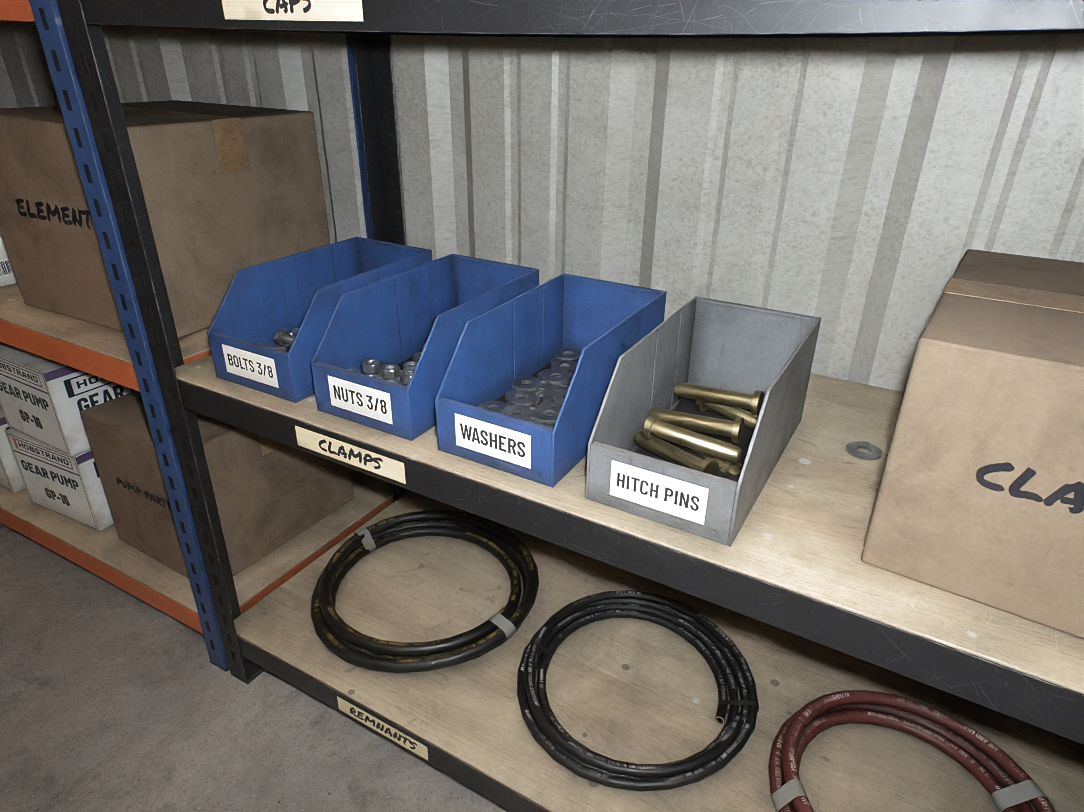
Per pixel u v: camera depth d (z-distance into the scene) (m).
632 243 1.035
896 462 0.552
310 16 0.592
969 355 0.498
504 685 1.019
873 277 0.888
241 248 1.087
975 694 0.525
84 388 1.245
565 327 0.936
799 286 0.918
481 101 1.047
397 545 1.297
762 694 1.012
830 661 1.068
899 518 0.568
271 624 1.121
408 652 1.029
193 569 1.083
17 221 1.059
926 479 0.545
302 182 1.163
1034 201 0.766
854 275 0.901
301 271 0.987
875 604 0.556
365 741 1.052
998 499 0.523
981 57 0.743
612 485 0.654
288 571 1.235
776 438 0.697
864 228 0.875
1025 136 0.750
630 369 0.694
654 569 0.632
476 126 1.067
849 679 1.039
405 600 1.170
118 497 1.240
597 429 0.656
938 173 0.798
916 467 0.546
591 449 0.652
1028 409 0.491
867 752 0.935
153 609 1.291
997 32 0.725
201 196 1.011
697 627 1.111
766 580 0.580
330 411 0.823
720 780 0.895
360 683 1.020
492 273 0.963
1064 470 0.493
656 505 0.638
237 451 1.160
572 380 0.678
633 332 0.784
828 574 0.586
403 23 0.551
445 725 0.959
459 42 1.054
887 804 0.873
